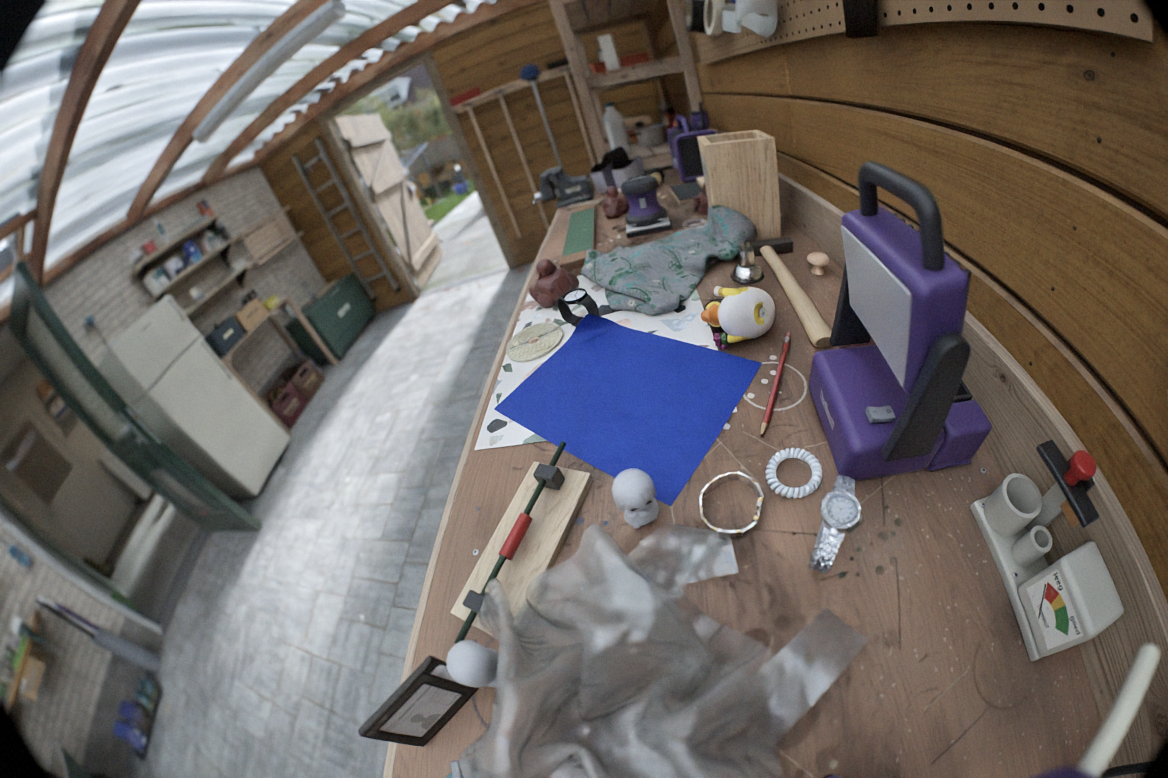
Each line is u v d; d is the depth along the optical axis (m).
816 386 0.339
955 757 0.104
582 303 0.537
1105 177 0.079
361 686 0.979
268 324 2.707
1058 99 0.090
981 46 0.131
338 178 2.662
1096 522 0.111
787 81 0.512
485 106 2.381
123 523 2.354
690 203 0.916
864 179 0.198
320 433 2.302
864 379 0.294
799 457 0.321
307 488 1.893
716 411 0.396
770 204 0.617
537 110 2.419
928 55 0.195
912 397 0.199
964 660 0.150
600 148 1.314
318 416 2.492
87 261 0.999
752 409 0.387
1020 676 0.116
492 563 0.321
